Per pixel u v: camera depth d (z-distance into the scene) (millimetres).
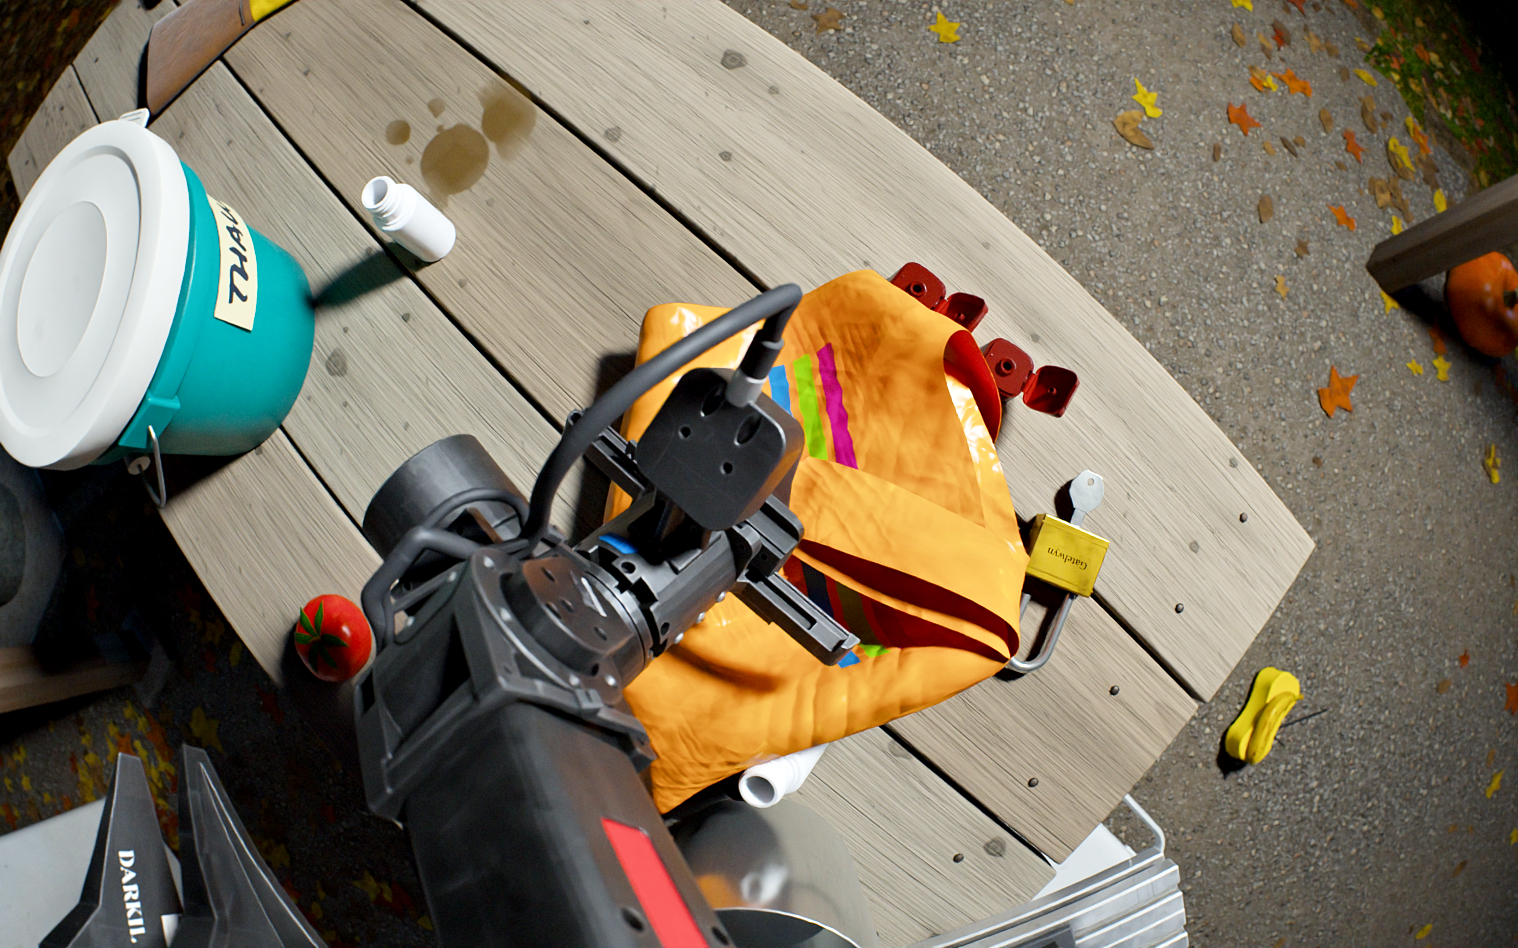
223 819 168
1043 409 438
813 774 452
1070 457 466
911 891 446
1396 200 1313
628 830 159
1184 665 457
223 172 481
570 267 474
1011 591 373
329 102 485
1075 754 453
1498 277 1137
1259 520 464
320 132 483
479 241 475
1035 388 449
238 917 151
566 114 482
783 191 478
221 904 139
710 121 481
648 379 206
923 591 379
